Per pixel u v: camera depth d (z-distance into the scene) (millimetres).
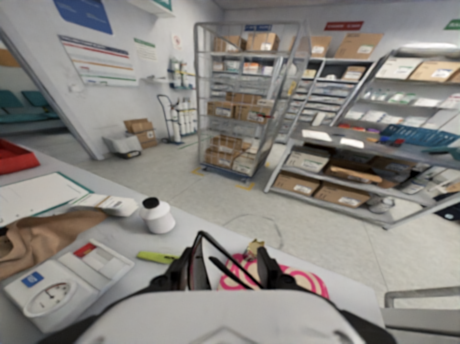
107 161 1989
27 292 209
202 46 2579
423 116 2494
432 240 1337
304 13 2265
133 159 2108
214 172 2012
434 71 1897
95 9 1367
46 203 385
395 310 335
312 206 1588
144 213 279
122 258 272
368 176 1160
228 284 266
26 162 492
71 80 1446
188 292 68
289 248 1128
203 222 385
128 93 1928
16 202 378
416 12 1900
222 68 2854
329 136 1240
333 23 2217
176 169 1983
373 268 1055
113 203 353
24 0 1069
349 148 1030
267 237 1194
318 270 307
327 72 2578
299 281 282
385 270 1051
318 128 1515
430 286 986
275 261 123
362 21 2104
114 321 55
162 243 324
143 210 283
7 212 350
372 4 1986
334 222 1413
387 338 65
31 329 200
